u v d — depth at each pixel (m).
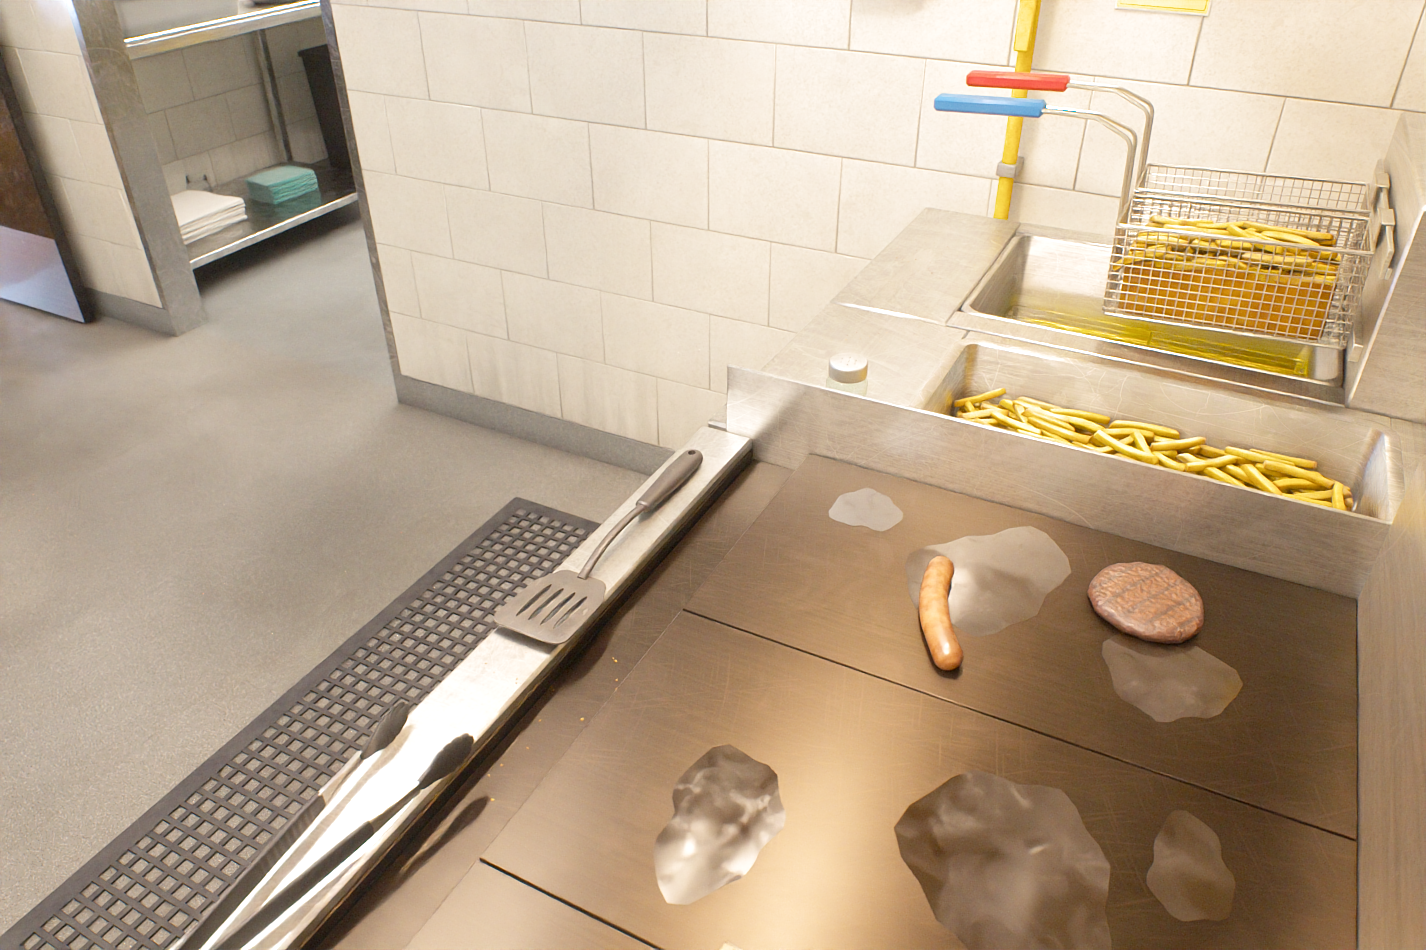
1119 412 1.312
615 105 2.214
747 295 2.301
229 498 2.649
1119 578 0.931
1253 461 1.226
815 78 1.977
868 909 0.675
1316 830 0.722
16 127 3.142
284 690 2.076
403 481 2.710
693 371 2.484
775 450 1.167
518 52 2.261
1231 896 0.679
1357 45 1.547
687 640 0.892
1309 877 0.690
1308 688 0.838
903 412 1.062
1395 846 0.634
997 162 1.895
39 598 2.318
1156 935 0.656
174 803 1.833
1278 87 1.625
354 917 0.702
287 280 3.850
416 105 2.471
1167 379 1.275
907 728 0.806
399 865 0.737
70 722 2.003
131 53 3.157
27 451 2.848
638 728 0.808
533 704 0.942
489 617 2.260
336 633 2.218
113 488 2.691
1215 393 1.245
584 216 2.403
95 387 3.159
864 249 2.110
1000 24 1.773
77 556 2.448
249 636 2.211
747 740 0.797
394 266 2.787
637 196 2.306
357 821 0.735
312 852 0.713
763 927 0.665
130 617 2.263
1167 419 1.287
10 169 3.266
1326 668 0.857
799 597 0.939
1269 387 1.265
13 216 3.397
